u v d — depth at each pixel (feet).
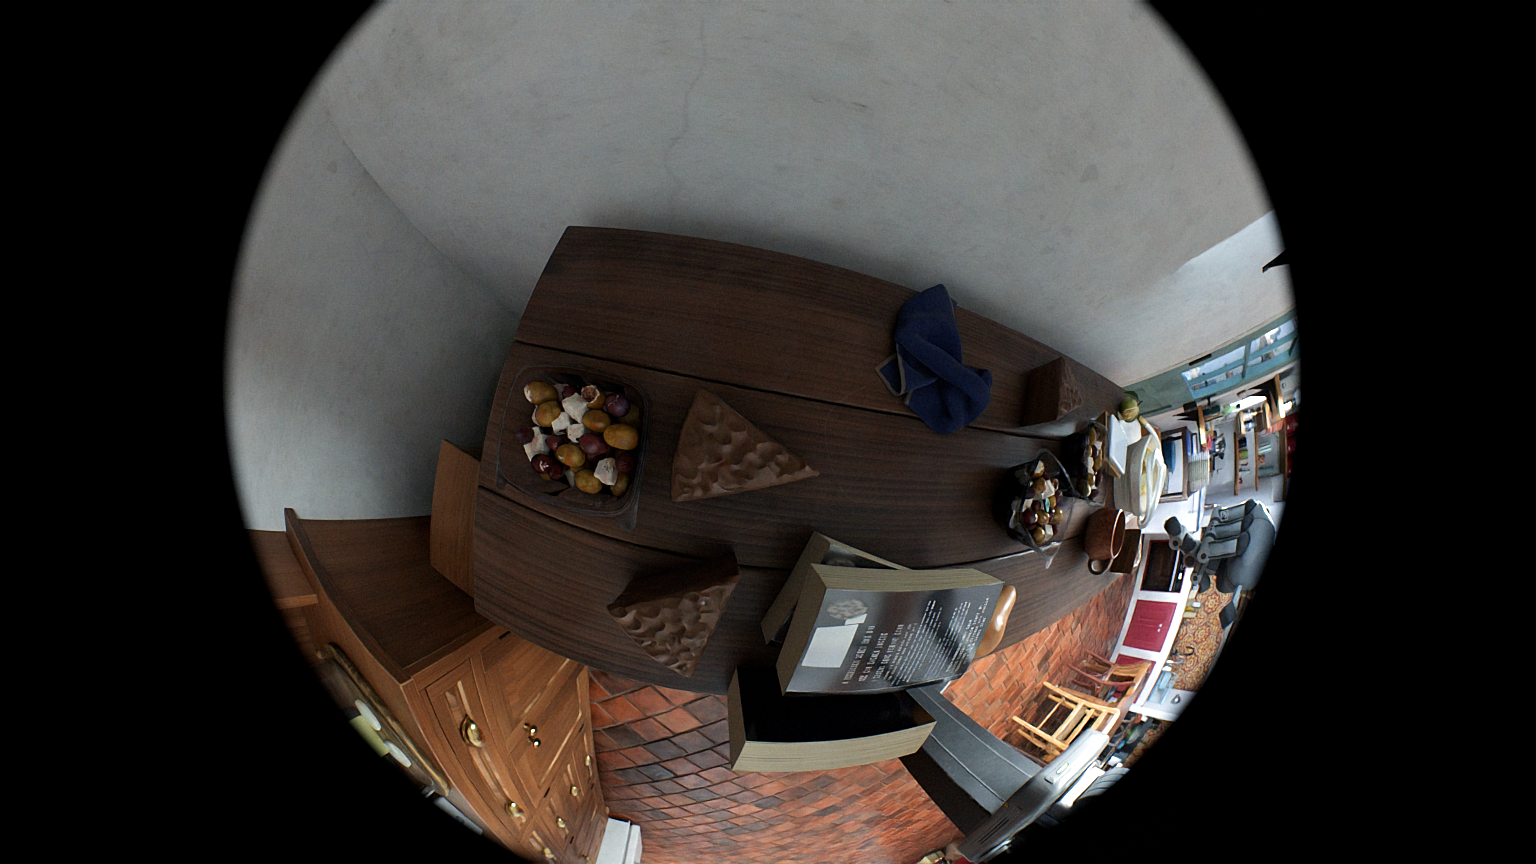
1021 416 1.060
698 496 0.638
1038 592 0.828
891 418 0.972
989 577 0.583
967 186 0.835
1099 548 0.772
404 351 1.365
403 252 1.129
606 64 0.554
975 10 0.237
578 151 0.912
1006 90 0.426
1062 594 0.827
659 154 0.960
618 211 1.291
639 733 2.006
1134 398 1.096
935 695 1.685
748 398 0.929
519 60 0.429
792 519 0.844
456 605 0.852
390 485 1.156
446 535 1.029
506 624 0.577
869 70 0.547
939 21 0.320
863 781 1.799
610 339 0.922
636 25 0.433
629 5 0.359
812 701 0.530
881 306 1.091
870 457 0.926
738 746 0.356
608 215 1.320
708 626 0.542
